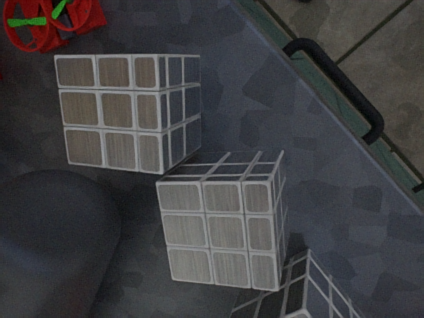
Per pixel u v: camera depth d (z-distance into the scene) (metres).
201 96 0.204
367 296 0.206
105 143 0.168
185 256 0.172
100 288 0.282
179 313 0.261
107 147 0.169
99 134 0.168
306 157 0.194
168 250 0.174
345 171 0.189
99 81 0.159
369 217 0.192
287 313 0.164
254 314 0.184
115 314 0.285
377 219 0.191
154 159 0.161
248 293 0.212
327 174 0.193
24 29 0.233
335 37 0.947
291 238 0.211
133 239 0.255
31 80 0.244
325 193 0.196
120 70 0.154
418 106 0.927
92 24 0.203
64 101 0.169
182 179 0.164
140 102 0.155
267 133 0.197
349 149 0.185
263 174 0.156
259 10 0.803
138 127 0.159
